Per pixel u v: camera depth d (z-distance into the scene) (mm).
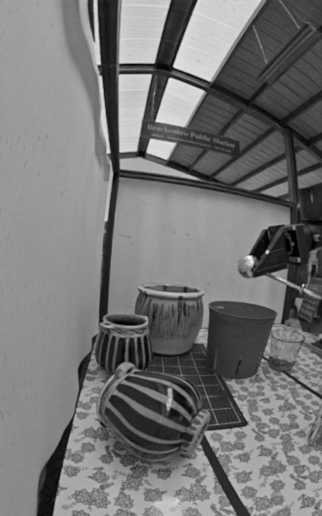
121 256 894
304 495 101
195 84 4056
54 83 178
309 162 5549
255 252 386
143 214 901
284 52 1539
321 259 5554
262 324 479
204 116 5554
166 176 875
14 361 169
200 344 741
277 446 230
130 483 177
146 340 478
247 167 7589
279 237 328
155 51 3456
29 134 165
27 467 128
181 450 199
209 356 558
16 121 134
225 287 956
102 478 179
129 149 8723
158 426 202
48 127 197
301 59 2390
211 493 156
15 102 121
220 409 366
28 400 182
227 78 3809
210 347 557
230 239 964
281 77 3113
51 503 348
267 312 596
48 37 119
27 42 94
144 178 868
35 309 217
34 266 213
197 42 3022
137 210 901
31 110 153
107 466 205
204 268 942
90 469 192
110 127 484
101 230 759
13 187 159
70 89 220
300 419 287
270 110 4280
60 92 198
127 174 849
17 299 183
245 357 486
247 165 7447
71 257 344
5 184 144
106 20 176
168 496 155
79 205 375
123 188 897
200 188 942
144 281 904
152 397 234
